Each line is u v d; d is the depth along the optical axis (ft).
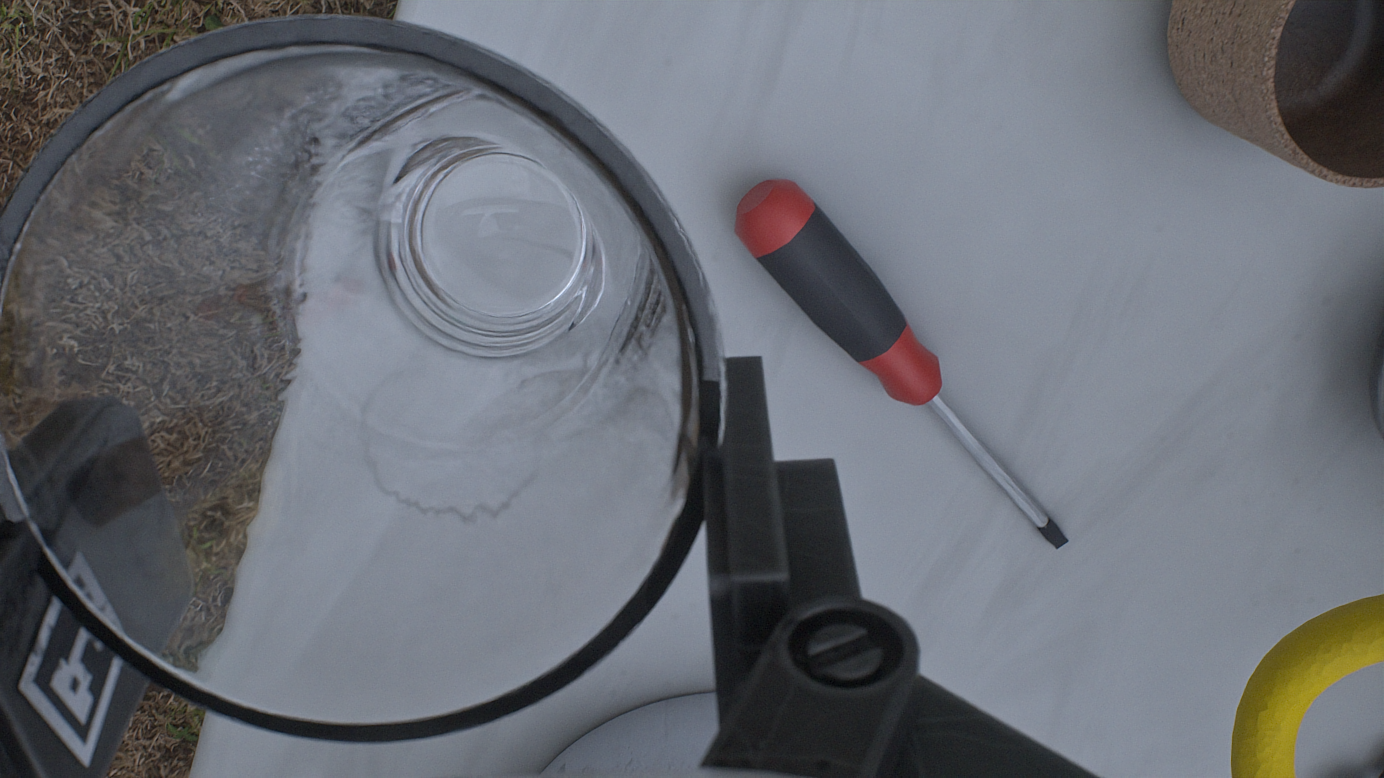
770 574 0.342
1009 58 1.403
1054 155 1.453
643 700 1.743
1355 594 1.738
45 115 3.734
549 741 1.763
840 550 0.389
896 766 0.316
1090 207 1.481
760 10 1.366
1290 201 1.493
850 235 1.478
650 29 1.367
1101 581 1.704
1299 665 1.087
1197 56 1.295
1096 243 1.501
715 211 1.456
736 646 0.355
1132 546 1.683
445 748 1.757
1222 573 1.710
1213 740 1.832
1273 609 1.740
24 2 3.596
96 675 0.425
